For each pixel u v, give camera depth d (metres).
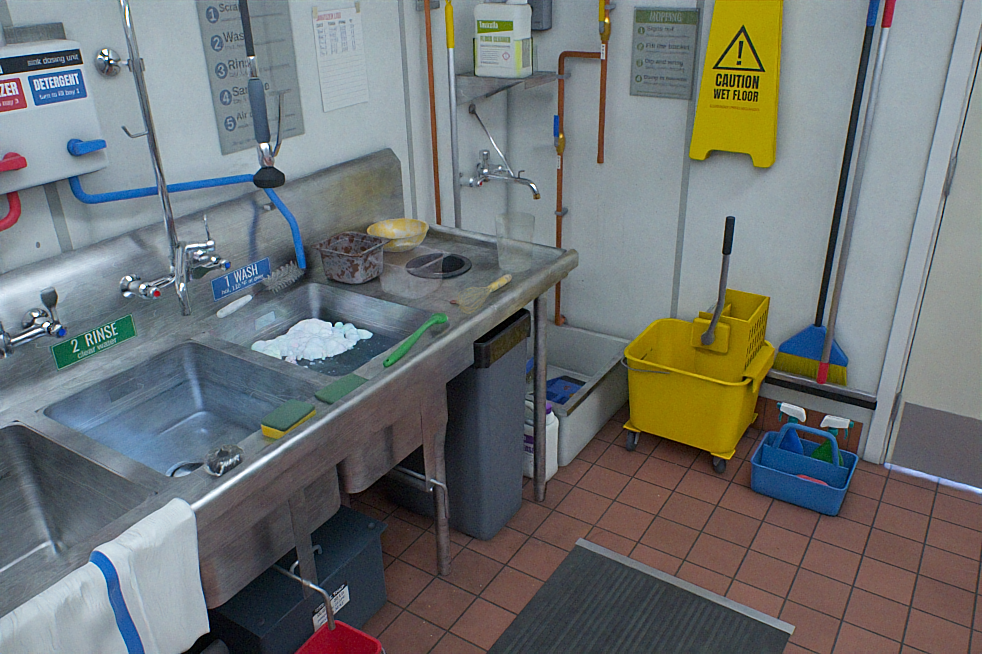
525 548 2.483
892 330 2.627
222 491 1.339
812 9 2.407
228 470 1.410
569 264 2.284
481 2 2.660
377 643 1.951
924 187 2.414
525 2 2.595
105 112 1.748
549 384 3.272
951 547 2.443
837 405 2.843
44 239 1.696
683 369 3.068
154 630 1.237
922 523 2.545
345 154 2.415
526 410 2.776
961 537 2.482
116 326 1.825
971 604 2.234
